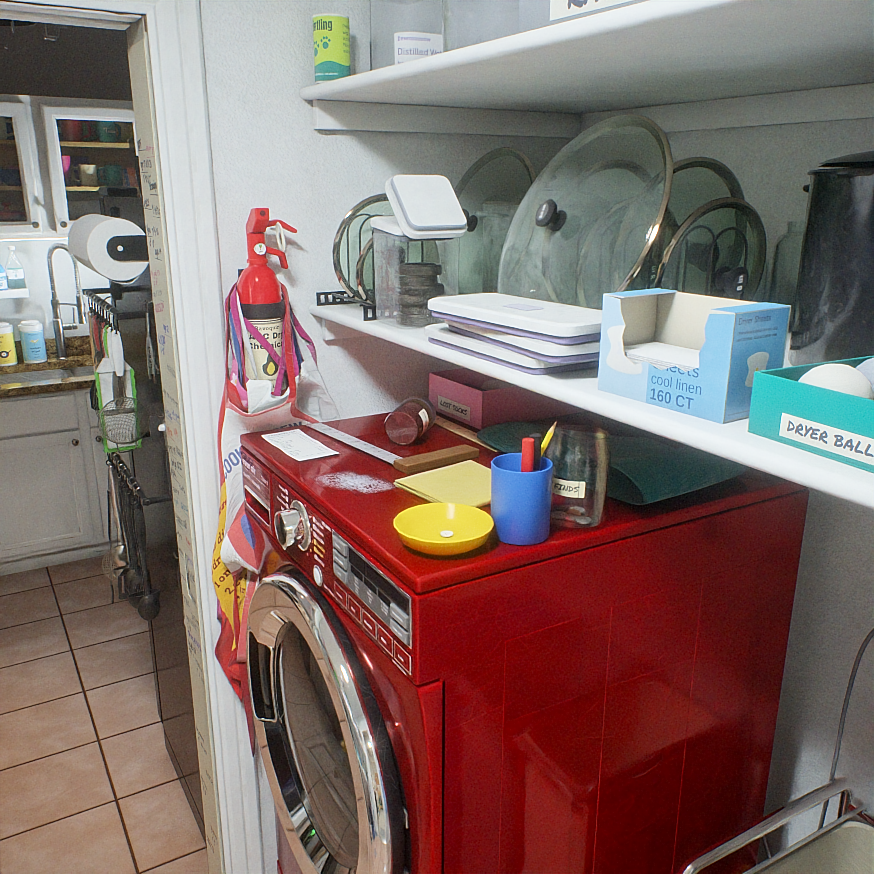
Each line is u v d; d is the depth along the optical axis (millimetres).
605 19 831
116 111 3819
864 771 1470
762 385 780
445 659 1027
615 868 1322
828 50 956
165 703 2560
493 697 1087
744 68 1104
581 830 1254
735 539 1261
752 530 1277
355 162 1611
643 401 912
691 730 1330
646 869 1367
